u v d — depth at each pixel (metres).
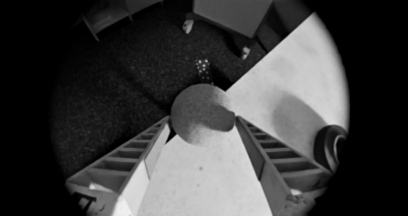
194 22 1.391
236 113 0.268
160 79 1.140
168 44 1.265
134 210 0.064
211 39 1.333
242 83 0.291
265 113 0.274
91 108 1.007
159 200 0.208
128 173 0.068
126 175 0.066
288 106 0.285
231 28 1.154
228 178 0.229
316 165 0.066
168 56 1.221
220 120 0.120
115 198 0.053
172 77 1.157
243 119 0.133
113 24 1.242
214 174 0.229
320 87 0.313
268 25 1.503
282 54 0.332
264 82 0.298
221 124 0.121
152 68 1.167
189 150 0.238
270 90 0.293
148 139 0.109
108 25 1.176
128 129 0.988
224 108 0.125
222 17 1.101
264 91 0.291
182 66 1.201
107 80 1.094
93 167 0.071
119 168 0.079
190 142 0.129
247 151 0.105
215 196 0.218
